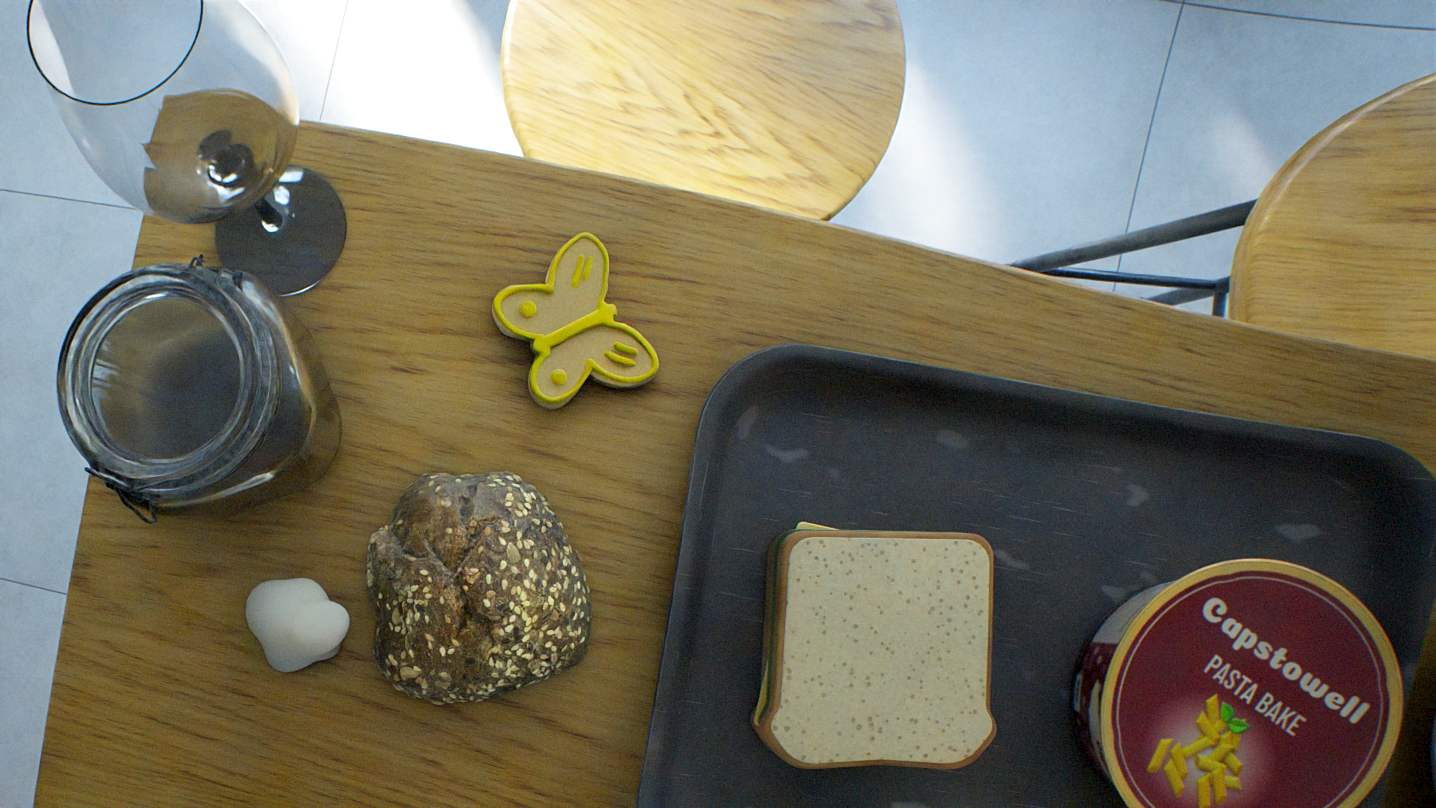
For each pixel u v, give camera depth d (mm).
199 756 531
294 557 518
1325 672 419
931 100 1340
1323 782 422
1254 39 1290
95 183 1468
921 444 479
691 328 490
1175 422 449
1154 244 924
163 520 523
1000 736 486
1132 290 1333
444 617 475
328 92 1424
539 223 493
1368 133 705
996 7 1320
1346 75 1283
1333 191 711
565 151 767
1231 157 1304
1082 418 459
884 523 484
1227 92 1298
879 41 736
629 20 756
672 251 488
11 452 1513
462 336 501
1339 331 719
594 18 758
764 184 755
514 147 1405
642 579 502
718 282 487
